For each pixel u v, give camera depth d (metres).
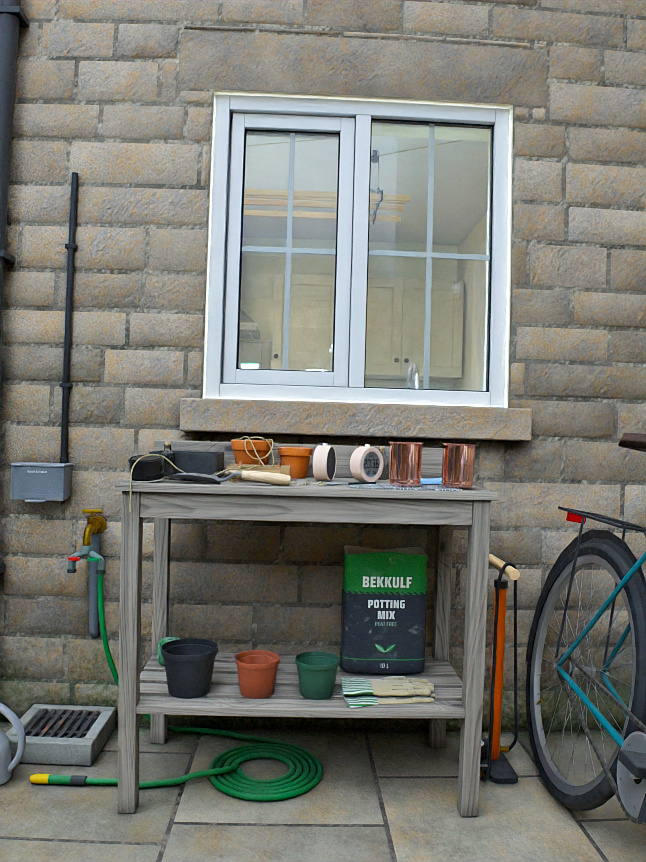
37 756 1.887
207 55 2.187
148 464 1.676
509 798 1.792
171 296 2.184
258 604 2.196
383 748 2.083
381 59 2.209
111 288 2.176
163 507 1.671
